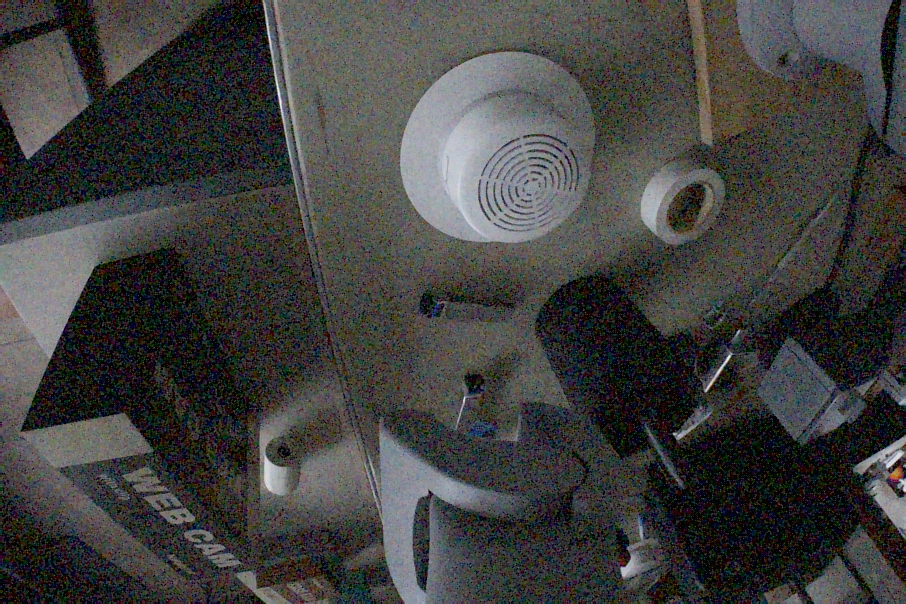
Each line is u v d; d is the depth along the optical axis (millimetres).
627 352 272
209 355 373
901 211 372
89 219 285
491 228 238
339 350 317
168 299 310
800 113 291
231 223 341
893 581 1731
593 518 138
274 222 351
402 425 206
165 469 253
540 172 224
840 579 2061
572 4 214
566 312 314
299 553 621
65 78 866
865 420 3309
